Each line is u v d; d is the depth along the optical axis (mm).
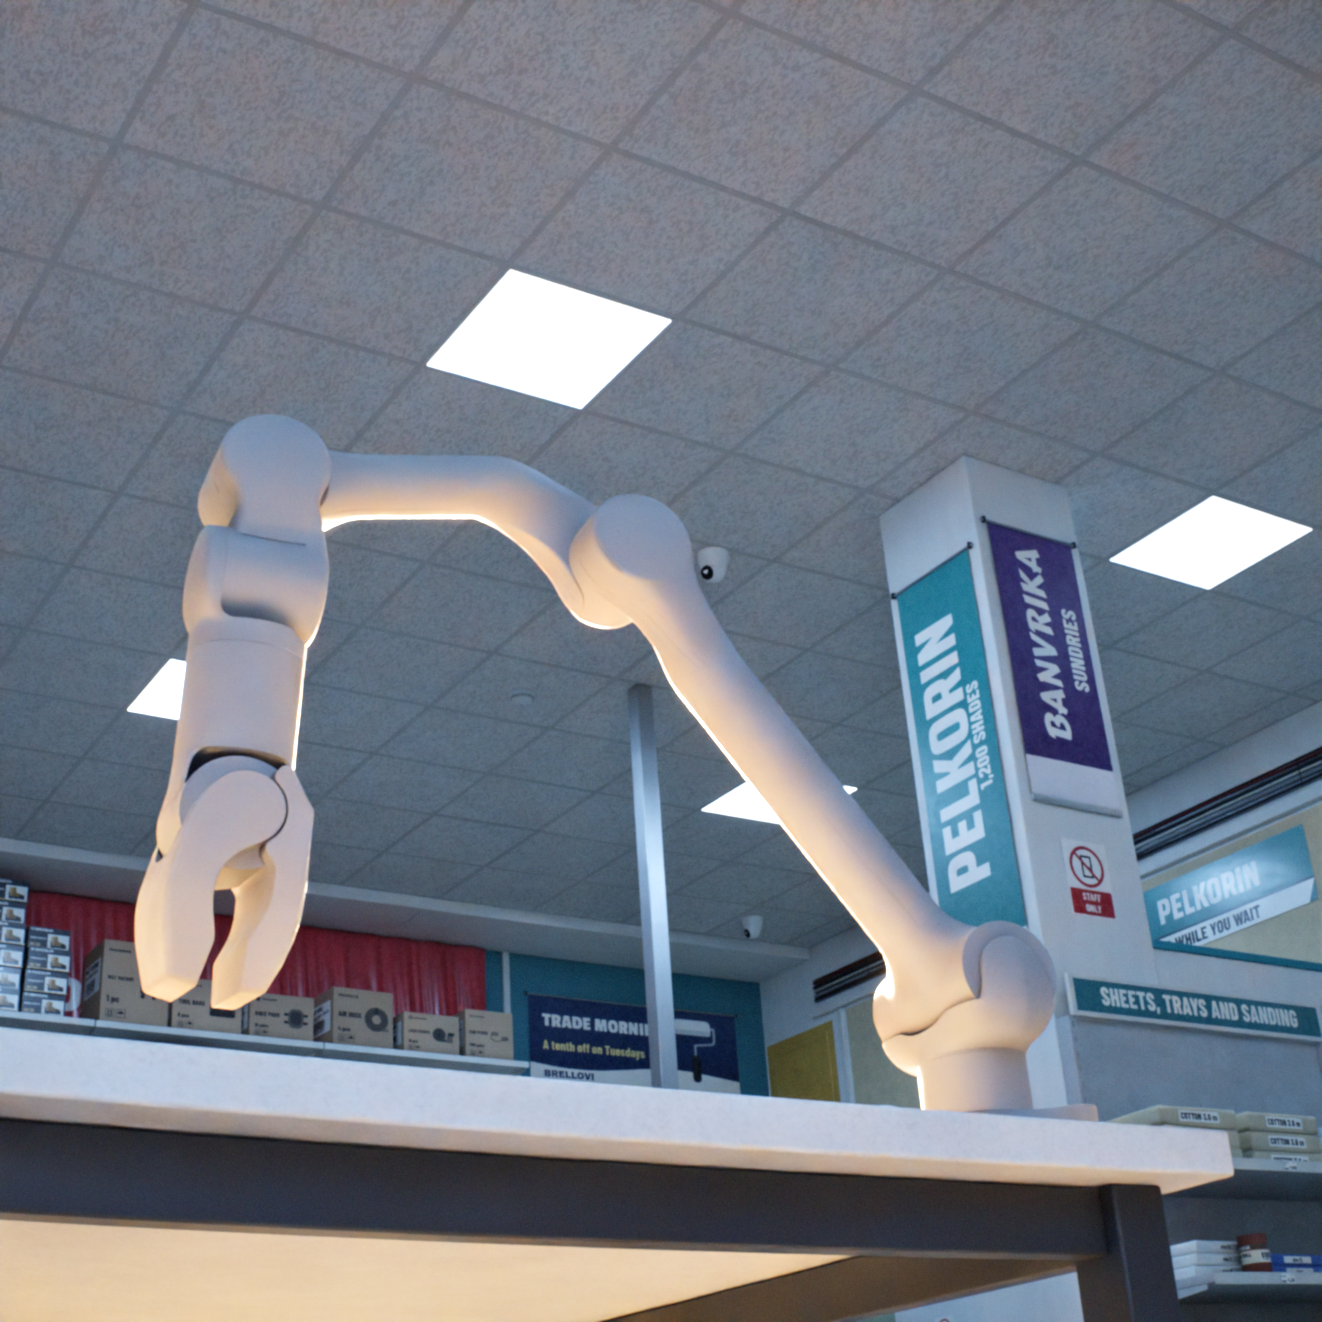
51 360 6038
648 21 4865
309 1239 1077
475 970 11447
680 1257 1215
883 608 7953
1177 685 8832
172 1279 1194
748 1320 1337
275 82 4983
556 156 5317
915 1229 988
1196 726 9294
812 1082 11897
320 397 6323
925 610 6864
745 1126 912
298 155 5248
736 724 1166
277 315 5903
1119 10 4907
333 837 9971
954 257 5832
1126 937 6228
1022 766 6319
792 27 4911
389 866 10413
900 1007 1158
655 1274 1280
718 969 12272
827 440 6747
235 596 1056
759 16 4869
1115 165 5474
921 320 6123
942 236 5736
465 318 5968
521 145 5267
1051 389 6527
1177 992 6132
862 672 8507
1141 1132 1049
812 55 5009
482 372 6241
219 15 4752
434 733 8841
